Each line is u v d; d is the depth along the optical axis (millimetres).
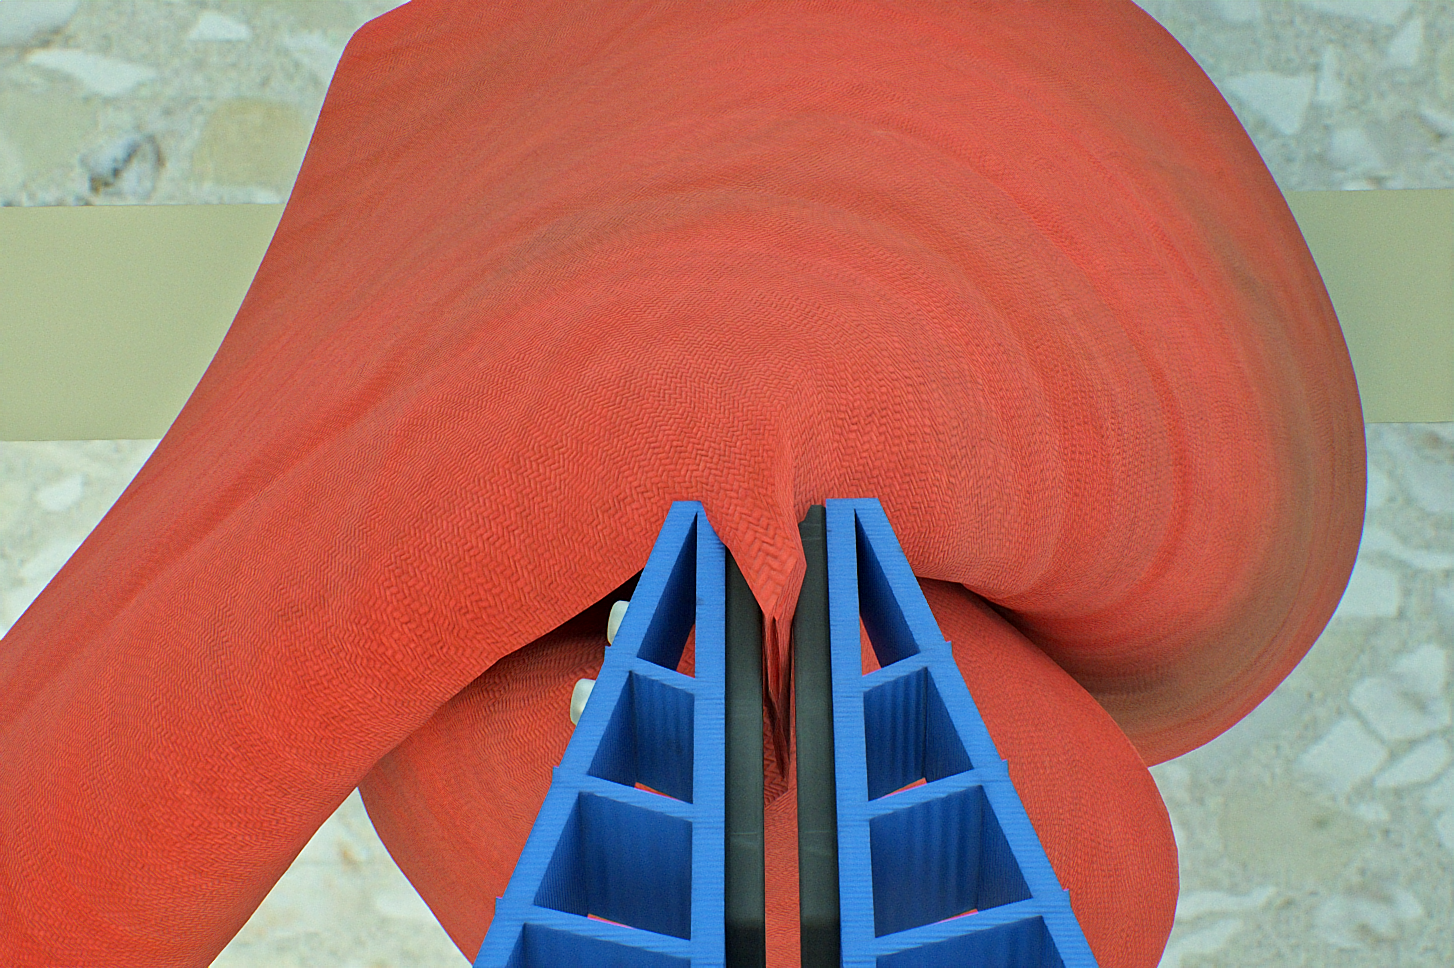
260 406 286
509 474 201
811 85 291
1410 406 420
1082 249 270
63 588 305
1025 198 271
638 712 170
